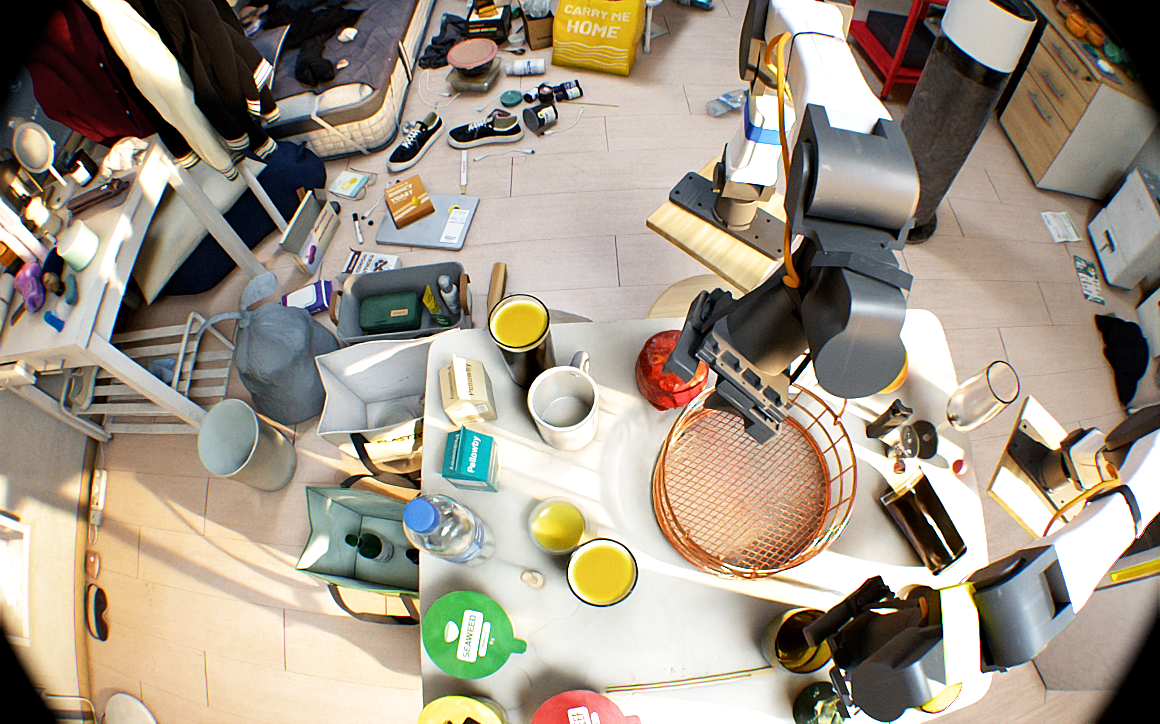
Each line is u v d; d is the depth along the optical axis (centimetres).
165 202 152.7
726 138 190.4
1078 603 25.1
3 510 99.9
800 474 70.9
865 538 66.6
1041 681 105.9
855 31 202.1
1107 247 153.5
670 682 60.9
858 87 32.8
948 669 28.6
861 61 211.6
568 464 73.5
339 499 127.2
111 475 150.3
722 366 38.7
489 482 67.4
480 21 205.4
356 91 177.7
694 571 66.9
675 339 73.0
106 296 96.4
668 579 66.7
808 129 31.6
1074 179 167.9
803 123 32.7
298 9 203.7
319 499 121.6
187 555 139.0
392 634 130.2
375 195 188.4
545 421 75.2
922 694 27.8
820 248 31.9
